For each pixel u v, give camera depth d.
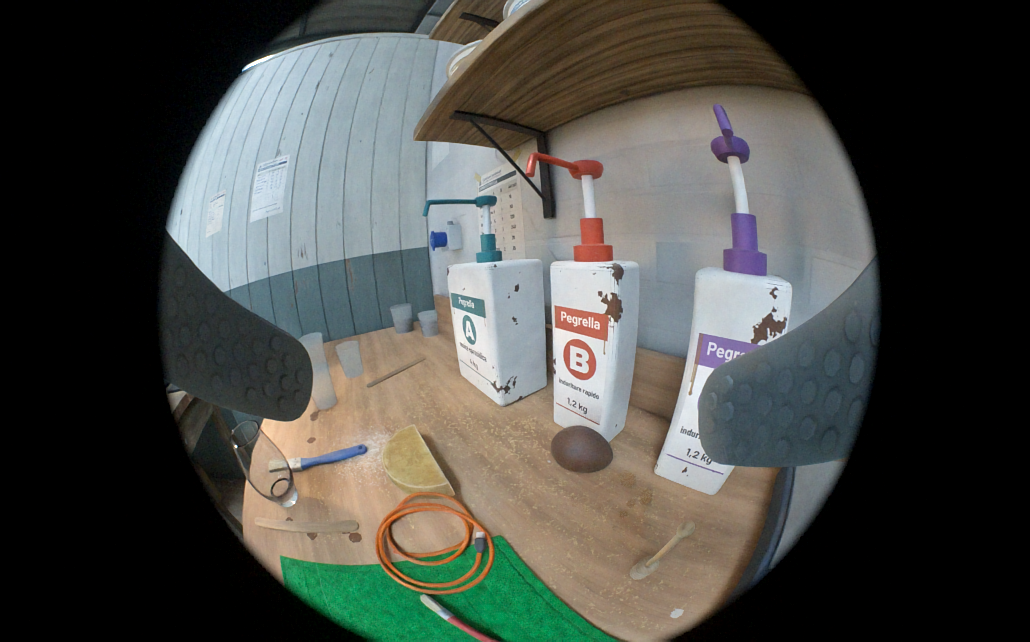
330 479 0.197
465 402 0.430
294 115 0.479
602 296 0.250
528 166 0.208
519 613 0.068
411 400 0.432
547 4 0.082
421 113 0.930
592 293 0.260
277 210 0.601
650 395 0.338
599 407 0.276
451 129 0.372
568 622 0.052
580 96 0.276
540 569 0.122
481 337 0.409
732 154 0.115
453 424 0.364
